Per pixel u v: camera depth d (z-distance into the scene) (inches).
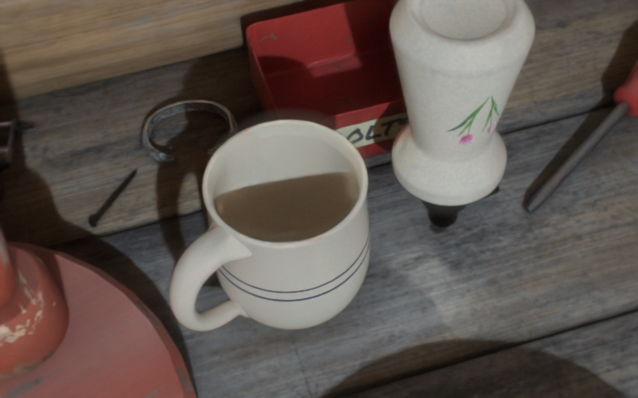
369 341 23.94
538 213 26.05
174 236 25.99
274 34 28.28
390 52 29.71
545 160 27.11
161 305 24.74
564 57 29.43
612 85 28.70
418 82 20.93
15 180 27.30
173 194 26.83
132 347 22.50
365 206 22.00
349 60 29.56
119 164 27.52
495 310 24.35
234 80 29.30
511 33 20.18
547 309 24.32
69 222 26.38
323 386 23.27
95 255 25.71
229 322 24.38
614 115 27.22
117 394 21.81
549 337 23.90
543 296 24.54
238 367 23.64
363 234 22.39
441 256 25.34
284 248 20.89
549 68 29.18
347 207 24.23
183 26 28.77
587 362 23.44
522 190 26.52
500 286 24.75
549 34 30.03
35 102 29.03
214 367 23.66
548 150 27.31
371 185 26.78
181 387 21.86
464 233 25.75
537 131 27.74
